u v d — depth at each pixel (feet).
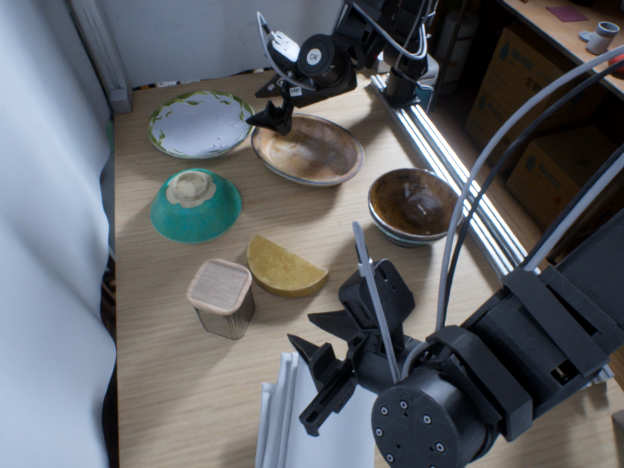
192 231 2.114
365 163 2.548
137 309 1.917
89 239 1.886
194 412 1.647
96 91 2.578
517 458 1.567
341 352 1.813
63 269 1.601
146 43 2.781
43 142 1.594
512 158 6.459
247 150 2.598
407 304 1.035
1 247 1.095
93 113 2.379
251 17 2.848
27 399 1.144
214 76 3.064
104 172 6.086
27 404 1.133
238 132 2.636
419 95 6.840
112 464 3.642
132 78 2.933
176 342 1.824
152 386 1.705
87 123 2.279
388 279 1.020
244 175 2.463
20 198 1.369
